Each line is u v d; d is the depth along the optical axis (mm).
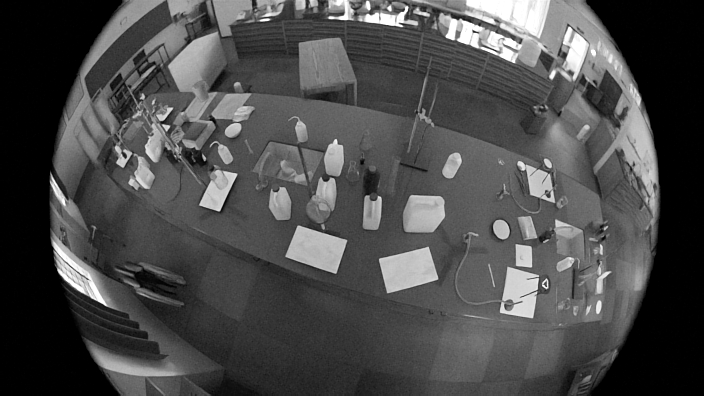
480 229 1445
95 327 440
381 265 1341
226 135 1744
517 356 1703
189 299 1998
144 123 2043
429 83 3602
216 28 5688
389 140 1778
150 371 746
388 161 1685
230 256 2254
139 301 1854
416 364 1786
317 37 3486
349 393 1659
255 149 1745
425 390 1648
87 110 2428
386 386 1690
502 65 2862
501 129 3157
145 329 1311
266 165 1868
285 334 1919
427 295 1261
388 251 1387
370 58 3645
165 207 1505
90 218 2354
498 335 1852
